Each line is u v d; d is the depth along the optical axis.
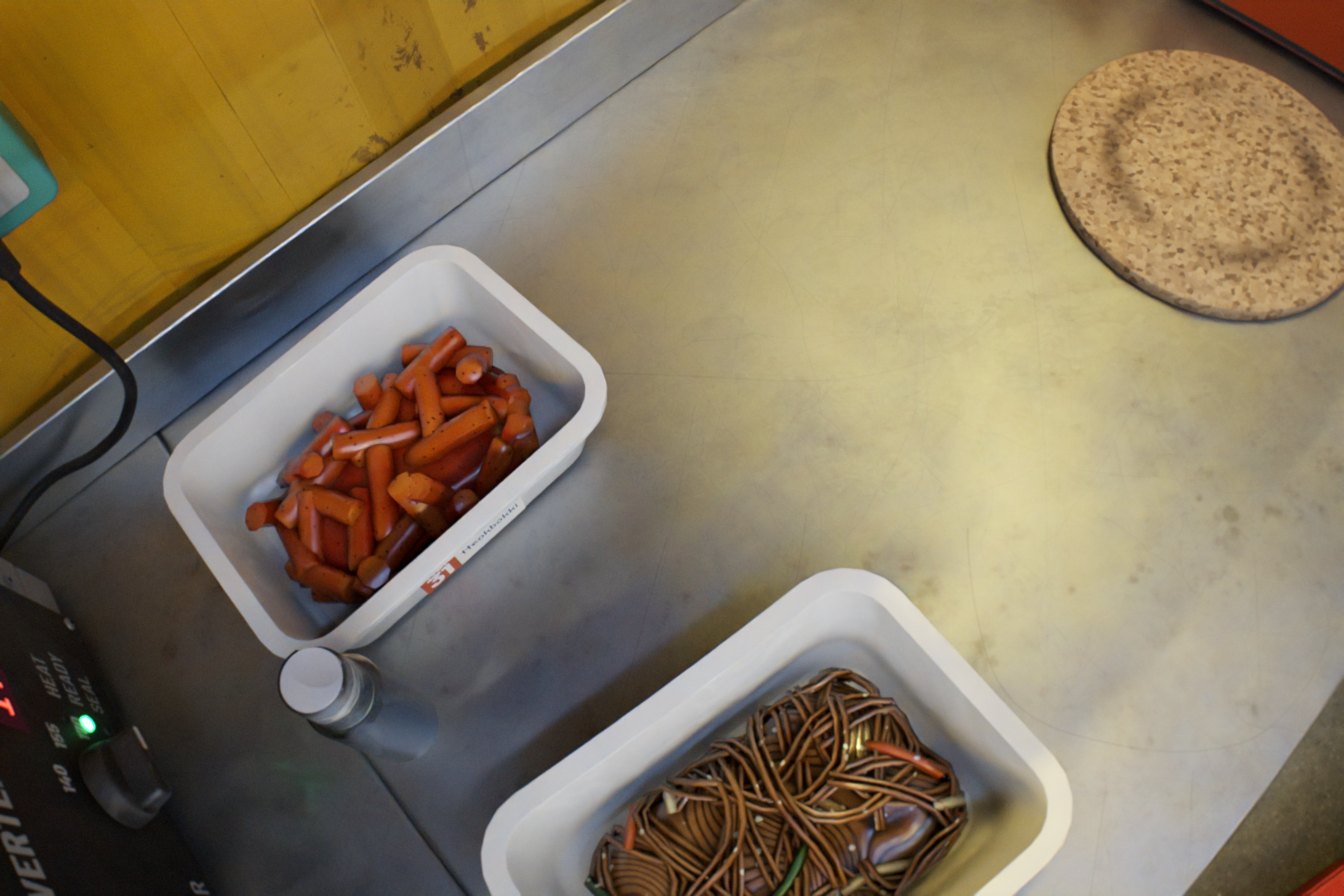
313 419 0.496
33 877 0.226
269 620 0.398
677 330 0.506
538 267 0.544
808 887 0.326
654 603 0.427
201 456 0.459
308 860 0.384
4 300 0.475
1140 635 0.376
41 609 0.367
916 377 0.467
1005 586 0.402
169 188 0.487
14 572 0.438
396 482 0.447
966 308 0.483
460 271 0.491
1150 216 0.481
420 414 0.473
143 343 0.485
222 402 0.529
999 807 0.344
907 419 0.455
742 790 0.346
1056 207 0.506
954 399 0.456
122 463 0.517
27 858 0.231
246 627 0.451
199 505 0.447
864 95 0.574
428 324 0.519
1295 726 0.337
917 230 0.514
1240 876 0.934
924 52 0.586
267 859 0.386
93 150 0.456
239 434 0.469
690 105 0.593
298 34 0.462
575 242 0.549
